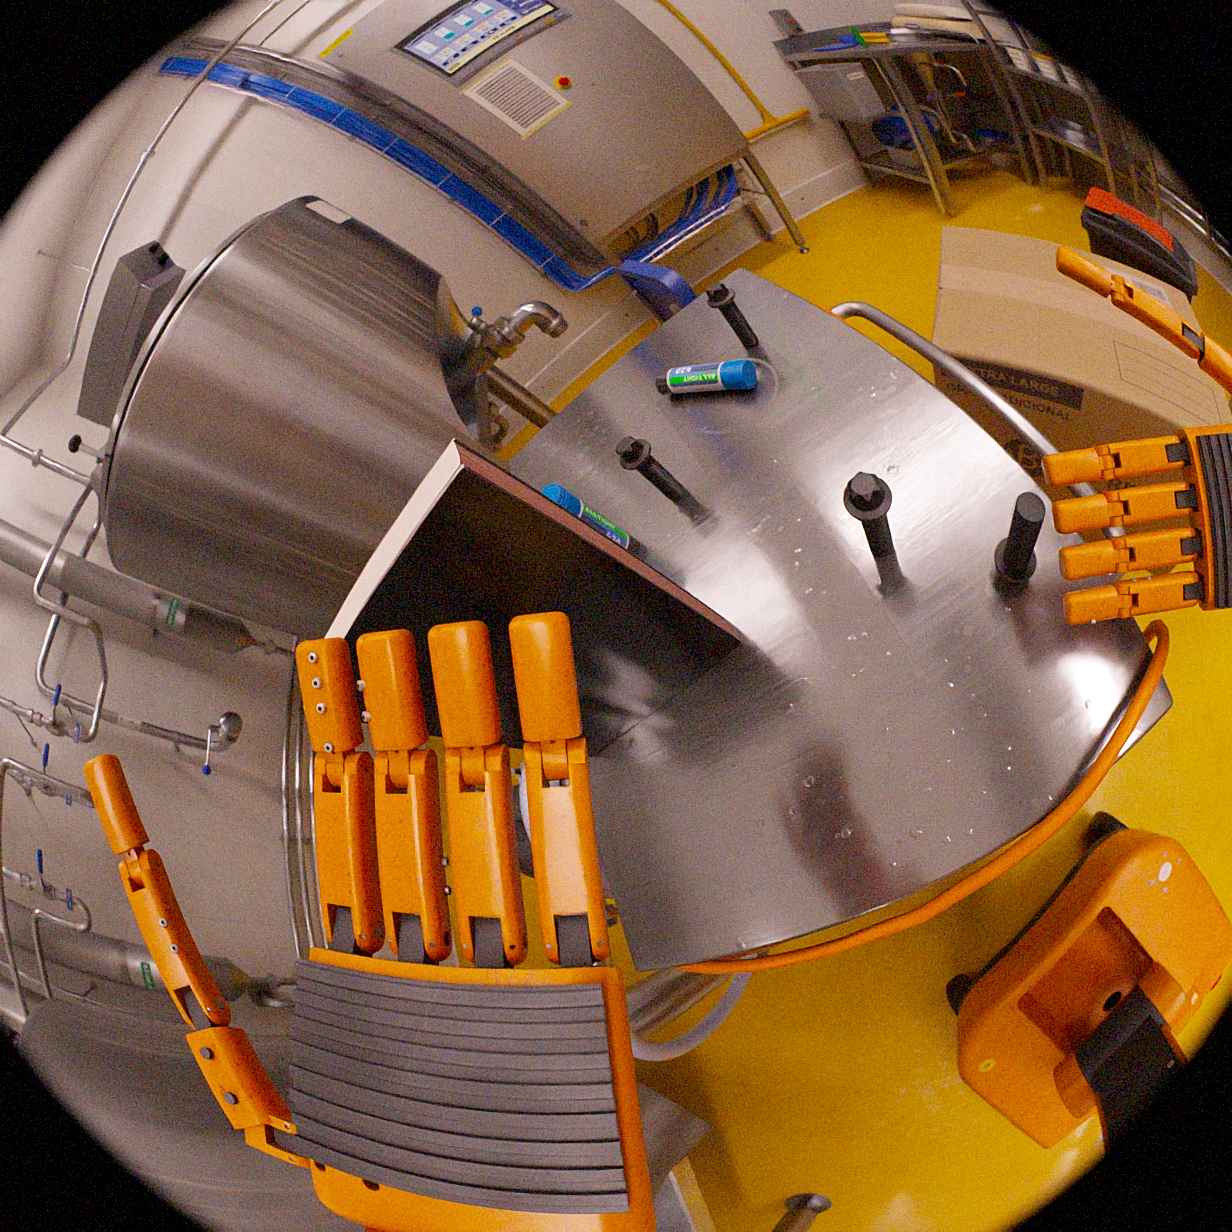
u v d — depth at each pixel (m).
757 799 0.245
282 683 1.636
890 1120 0.435
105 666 0.725
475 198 1.213
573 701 0.102
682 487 0.349
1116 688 0.123
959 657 0.193
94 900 0.509
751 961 0.240
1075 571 0.115
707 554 0.319
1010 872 0.591
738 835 0.245
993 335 0.458
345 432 0.718
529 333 1.936
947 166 0.791
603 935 0.085
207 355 0.469
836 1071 0.617
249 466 0.625
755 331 0.350
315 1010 0.059
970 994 0.404
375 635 0.100
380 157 0.947
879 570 0.236
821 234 1.400
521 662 0.100
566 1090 0.051
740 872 0.236
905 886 0.174
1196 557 0.062
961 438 0.213
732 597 0.297
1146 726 0.102
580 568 0.180
